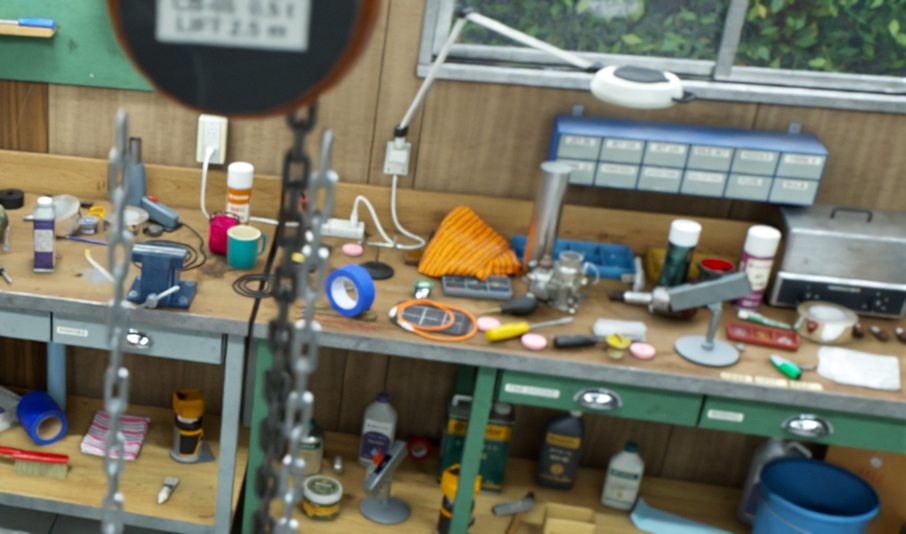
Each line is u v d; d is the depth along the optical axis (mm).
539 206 3266
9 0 3653
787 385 2914
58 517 3967
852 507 3356
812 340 3090
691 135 3257
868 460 3435
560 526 3403
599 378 3015
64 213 3689
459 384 3769
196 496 3717
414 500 3692
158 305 3265
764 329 3110
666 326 3155
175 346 3310
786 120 3262
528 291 3257
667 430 3727
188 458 3854
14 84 3782
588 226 3499
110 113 3742
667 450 3755
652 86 2944
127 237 684
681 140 3227
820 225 3143
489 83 3416
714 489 3725
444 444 3686
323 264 661
